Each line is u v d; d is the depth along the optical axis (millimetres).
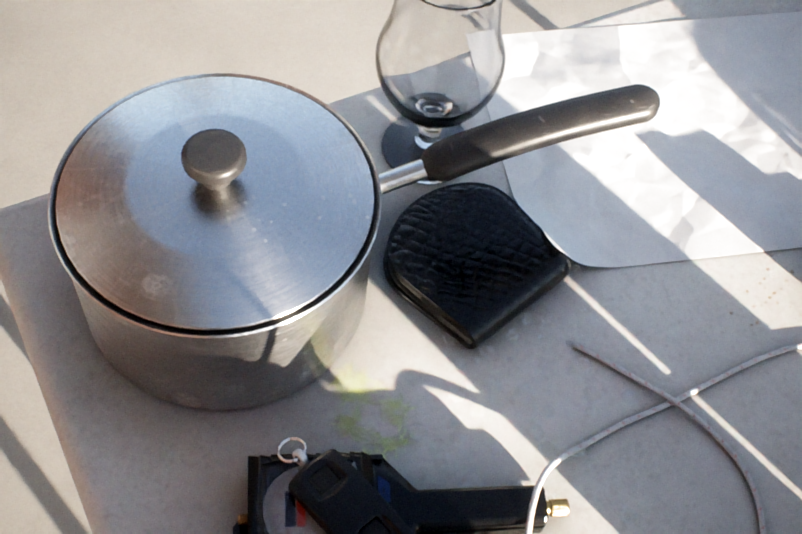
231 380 584
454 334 656
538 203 721
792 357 672
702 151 760
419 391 636
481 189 699
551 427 631
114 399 616
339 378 636
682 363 663
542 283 665
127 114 606
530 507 575
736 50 819
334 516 544
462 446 619
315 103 626
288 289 551
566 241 700
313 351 598
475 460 615
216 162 550
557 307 677
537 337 664
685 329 677
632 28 823
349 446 613
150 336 550
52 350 630
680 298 689
